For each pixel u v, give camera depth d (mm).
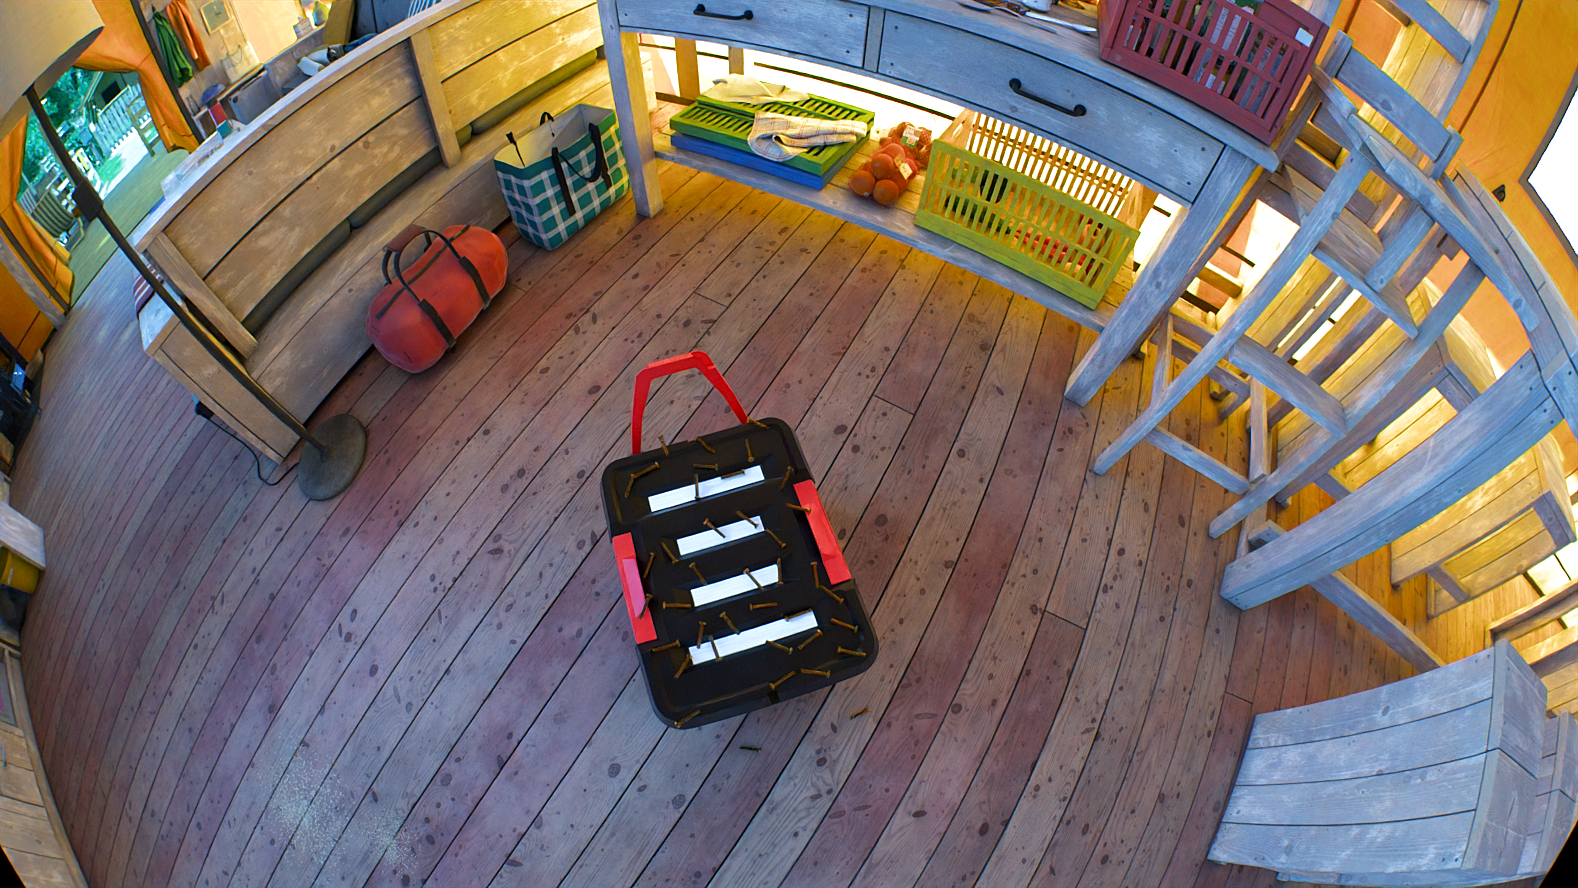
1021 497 1209
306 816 686
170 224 651
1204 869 669
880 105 1736
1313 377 1033
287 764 747
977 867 765
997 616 1058
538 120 1595
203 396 867
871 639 761
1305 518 1144
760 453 934
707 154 1532
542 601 1057
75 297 1822
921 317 1502
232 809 620
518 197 1480
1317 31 425
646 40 1957
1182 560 1105
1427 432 807
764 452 935
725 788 869
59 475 1007
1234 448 1280
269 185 891
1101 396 1371
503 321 1477
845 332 1465
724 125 1524
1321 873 443
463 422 1290
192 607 901
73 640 656
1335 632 939
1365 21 572
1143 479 1231
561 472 1225
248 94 2036
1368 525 617
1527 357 255
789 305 1514
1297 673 898
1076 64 723
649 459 918
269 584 992
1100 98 759
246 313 994
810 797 862
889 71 947
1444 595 839
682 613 785
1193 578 1078
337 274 1196
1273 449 1278
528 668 975
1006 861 766
